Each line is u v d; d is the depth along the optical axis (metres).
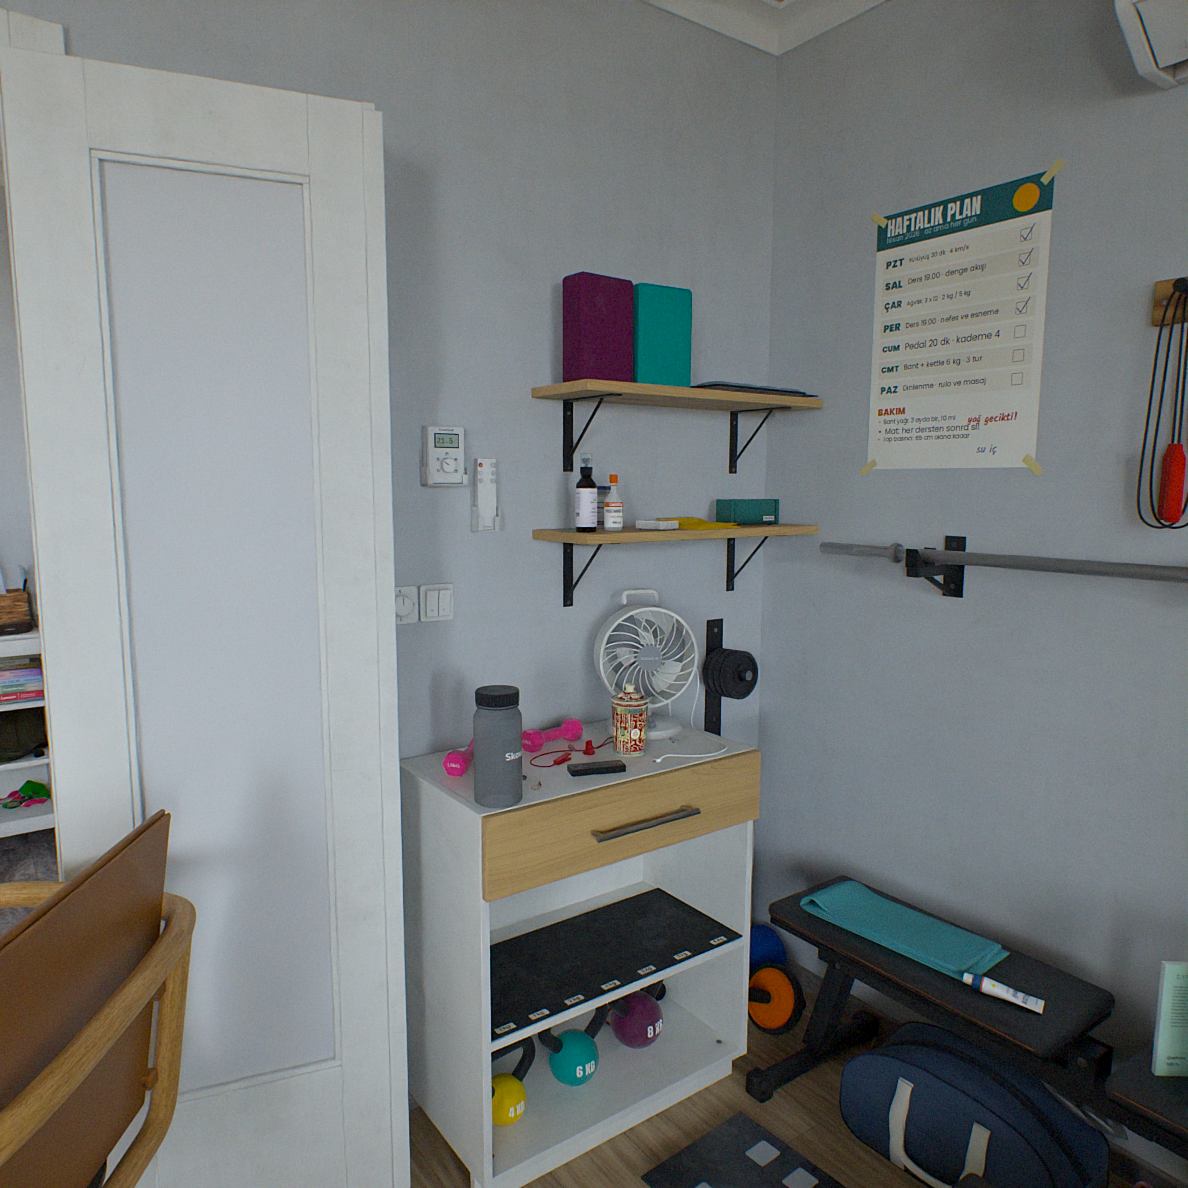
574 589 2.125
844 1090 1.929
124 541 1.456
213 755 1.551
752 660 2.361
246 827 1.586
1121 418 1.713
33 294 1.356
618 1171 1.821
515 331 1.957
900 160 2.057
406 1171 1.754
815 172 2.254
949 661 2.049
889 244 2.095
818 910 1.987
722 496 2.380
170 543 1.485
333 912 1.651
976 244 1.921
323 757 1.619
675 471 2.273
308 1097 1.672
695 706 2.404
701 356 2.283
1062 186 1.770
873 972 1.833
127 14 1.467
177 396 1.462
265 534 1.539
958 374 1.977
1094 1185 1.661
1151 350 1.662
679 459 2.276
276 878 1.617
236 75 1.573
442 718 1.953
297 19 1.623
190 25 1.522
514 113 1.899
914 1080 1.812
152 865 1.225
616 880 2.268
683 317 2.026
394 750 1.642
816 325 2.287
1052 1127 1.693
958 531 2.007
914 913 1.966
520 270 1.948
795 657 2.427
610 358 1.923
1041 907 1.914
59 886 1.347
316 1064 1.676
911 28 2.010
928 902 2.142
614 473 2.159
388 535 1.590
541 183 1.956
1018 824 1.942
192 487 1.487
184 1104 1.588
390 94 1.738
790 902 2.057
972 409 1.957
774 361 2.410
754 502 2.271
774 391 2.159
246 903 1.602
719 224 2.271
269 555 1.545
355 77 1.695
